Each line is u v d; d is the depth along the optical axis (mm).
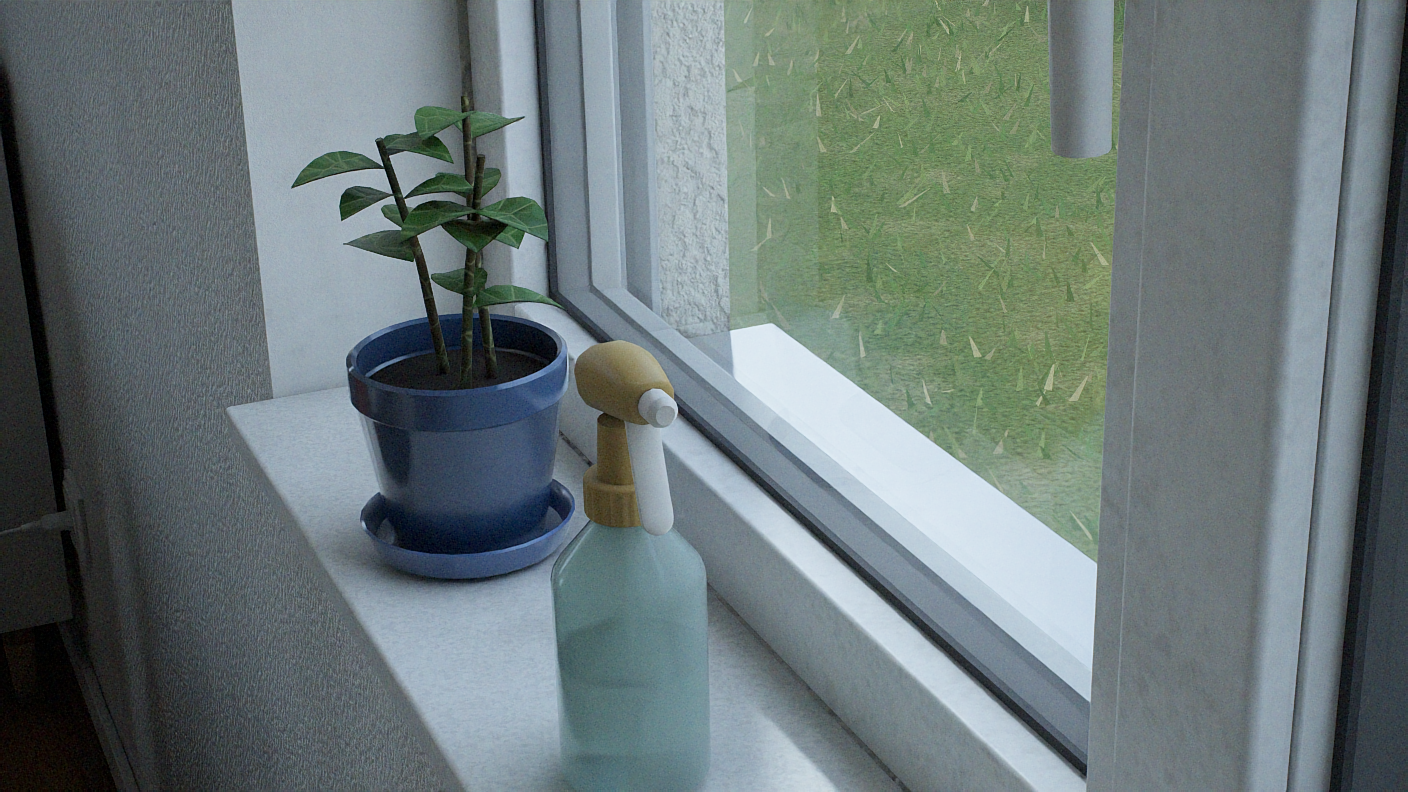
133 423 1967
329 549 1152
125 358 1940
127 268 1830
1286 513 632
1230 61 607
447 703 1006
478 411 1072
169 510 1852
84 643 2767
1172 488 670
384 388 1076
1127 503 696
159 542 1946
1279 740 662
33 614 2645
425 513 1105
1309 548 644
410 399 1070
